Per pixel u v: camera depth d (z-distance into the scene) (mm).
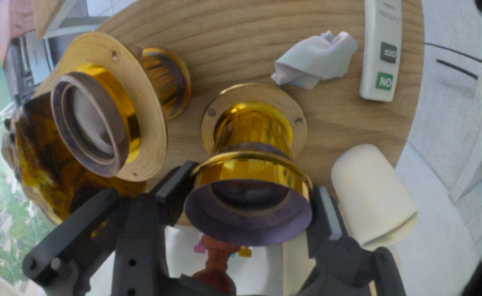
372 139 137
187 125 167
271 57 120
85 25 253
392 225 67
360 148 138
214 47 123
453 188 119
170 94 108
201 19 111
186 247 281
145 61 92
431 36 149
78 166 125
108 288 184
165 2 105
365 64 98
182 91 128
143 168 89
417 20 57
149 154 81
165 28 118
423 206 175
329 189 184
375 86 98
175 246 285
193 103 153
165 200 66
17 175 60
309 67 98
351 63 107
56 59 1003
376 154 122
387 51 78
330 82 120
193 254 267
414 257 110
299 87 124
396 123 120
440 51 135
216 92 144
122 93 64
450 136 153
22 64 535
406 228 76
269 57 120
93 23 277
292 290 119
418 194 207
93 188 135
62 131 68
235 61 127
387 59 82
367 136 137
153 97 63
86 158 79
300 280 122
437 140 209
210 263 127
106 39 51
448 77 133
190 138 176
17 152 60
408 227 74
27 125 70
